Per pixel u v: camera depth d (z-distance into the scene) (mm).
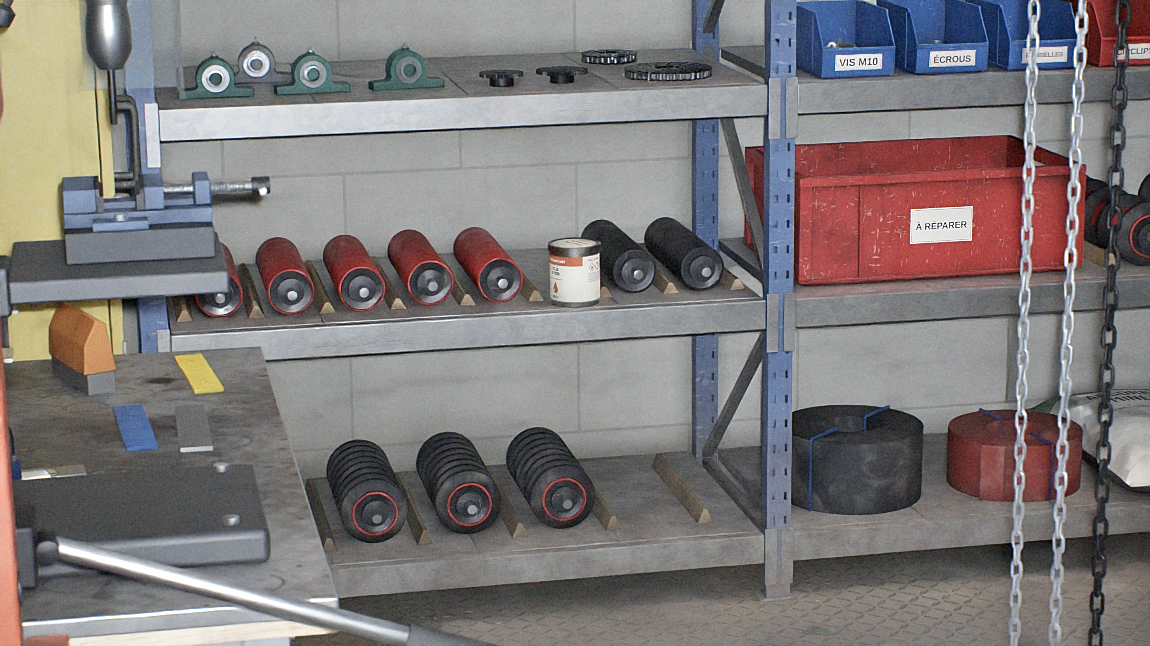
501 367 5082
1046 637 4469
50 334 3322
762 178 4879
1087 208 4929
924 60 4513
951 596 4691
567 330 4460
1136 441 4898
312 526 2667
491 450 5121
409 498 4800
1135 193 5290
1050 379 5356
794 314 4543
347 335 4375
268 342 4347
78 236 2509
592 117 4373
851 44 4616
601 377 5134
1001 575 4806
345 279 4460
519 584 4788
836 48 4466
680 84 4440
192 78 4609
